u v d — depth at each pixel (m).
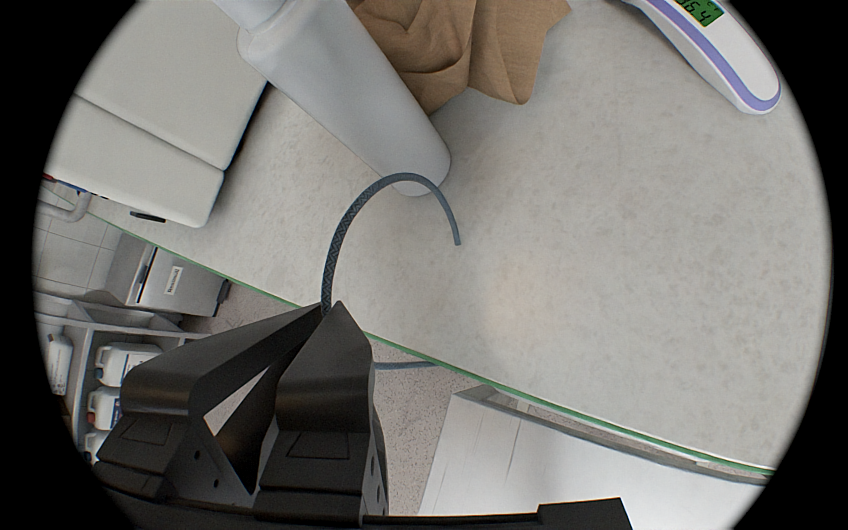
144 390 0.068
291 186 0.313
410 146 0.200
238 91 0.316
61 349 1.121
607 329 0.185
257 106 0.371
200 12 0.261
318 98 0.150
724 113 0.183
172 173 0.283
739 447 0.145
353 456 0.063
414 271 0.241
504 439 0.367
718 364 0.159
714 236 0.173
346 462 0.062
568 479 0.333
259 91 0.336
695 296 0.170
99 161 0.229
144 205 0.270
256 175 0.339
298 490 0.058
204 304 1.586
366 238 0.264
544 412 0.990
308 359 0.082
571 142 0.217
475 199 0.235
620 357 0.179
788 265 0.154
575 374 0.186
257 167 0.341
